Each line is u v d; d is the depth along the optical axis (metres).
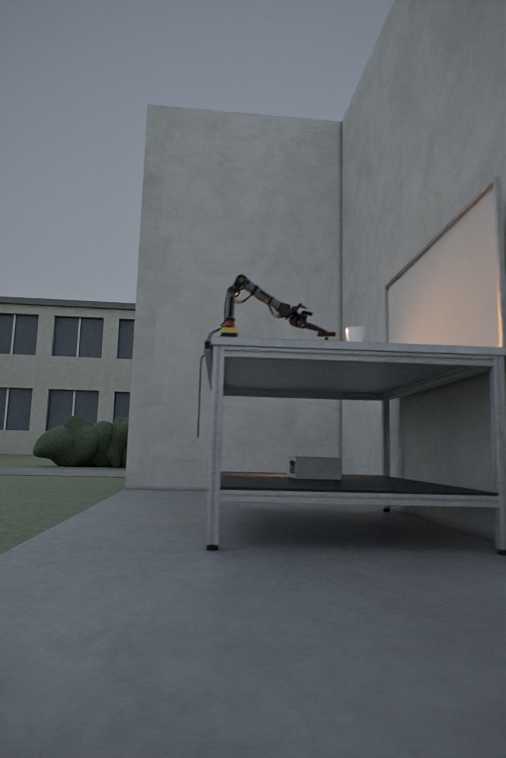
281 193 5.242
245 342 2.034
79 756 0.624
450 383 2.823
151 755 0.630
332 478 2.707
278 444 4.889
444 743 0.674
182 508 3.284
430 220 3.159
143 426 4.792
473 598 1.369
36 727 0.686
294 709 0.752
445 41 3.051
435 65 3.176
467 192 2.720
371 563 1.776
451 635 1.081
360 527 2.643
